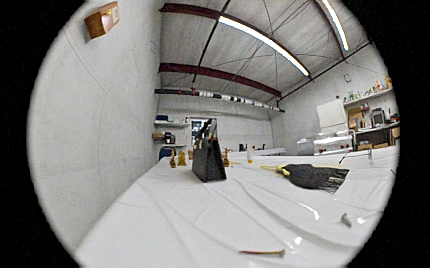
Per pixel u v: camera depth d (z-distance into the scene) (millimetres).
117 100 619
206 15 937
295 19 719
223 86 3298
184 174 392
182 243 64
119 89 614
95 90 319
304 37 1046
